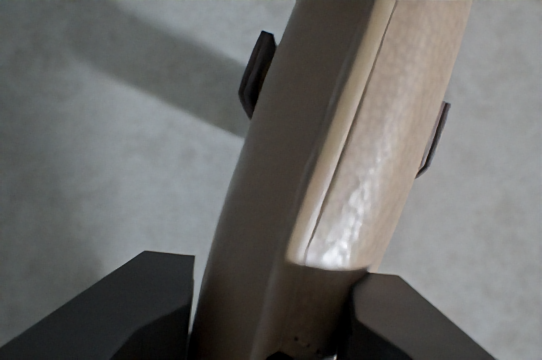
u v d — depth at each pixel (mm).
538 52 279
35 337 174
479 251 268
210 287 208
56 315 181
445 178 271
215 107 275
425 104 211
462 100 276
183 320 191
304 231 195
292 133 205
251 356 190
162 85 276
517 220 269
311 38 213
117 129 273
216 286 205
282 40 225
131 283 195
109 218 268
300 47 215
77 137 272
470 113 275
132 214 268
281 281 192
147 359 185
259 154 211
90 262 266
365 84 200
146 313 185
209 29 279
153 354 186
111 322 181
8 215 268
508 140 274
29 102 274
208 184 270
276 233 196
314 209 196
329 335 203
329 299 199
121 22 279
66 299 264
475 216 269
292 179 199
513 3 282
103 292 191
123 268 200
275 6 281
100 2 280
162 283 196
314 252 196
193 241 267
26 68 276
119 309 185
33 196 269
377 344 188
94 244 267
